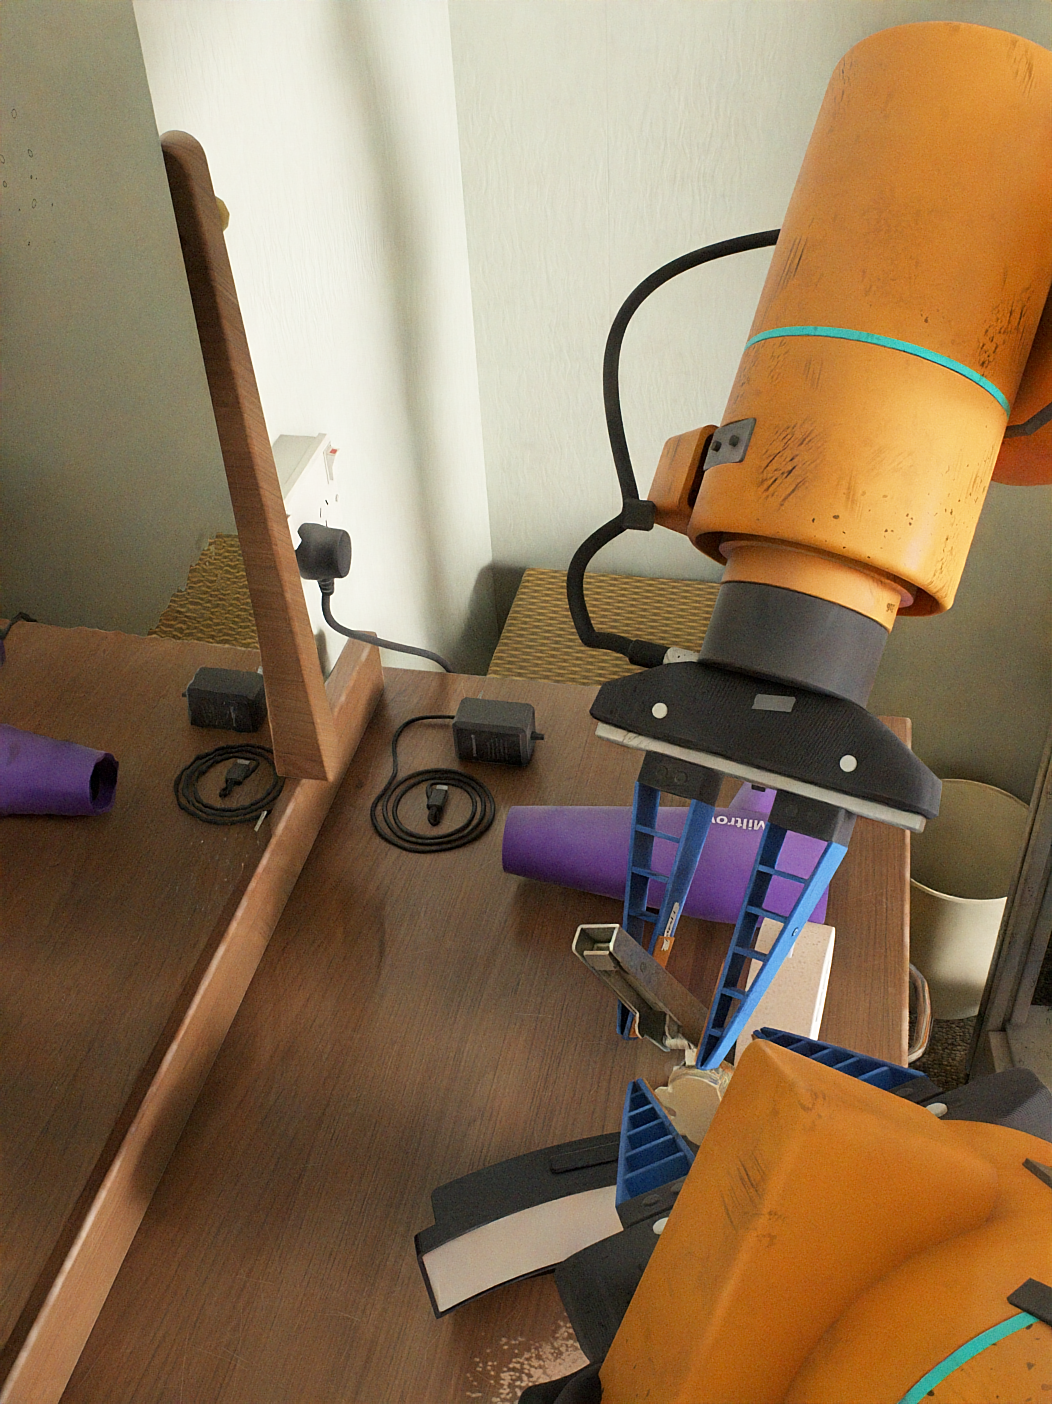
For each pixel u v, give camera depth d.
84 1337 0.739
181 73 0.816
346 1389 0.719
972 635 1.632
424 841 1.013
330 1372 0.726
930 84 0.472
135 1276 0.772
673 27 1.281
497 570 1.720
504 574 1.722
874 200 0.472
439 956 0.934
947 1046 1.708
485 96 1.357
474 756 1.072
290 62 0.968
